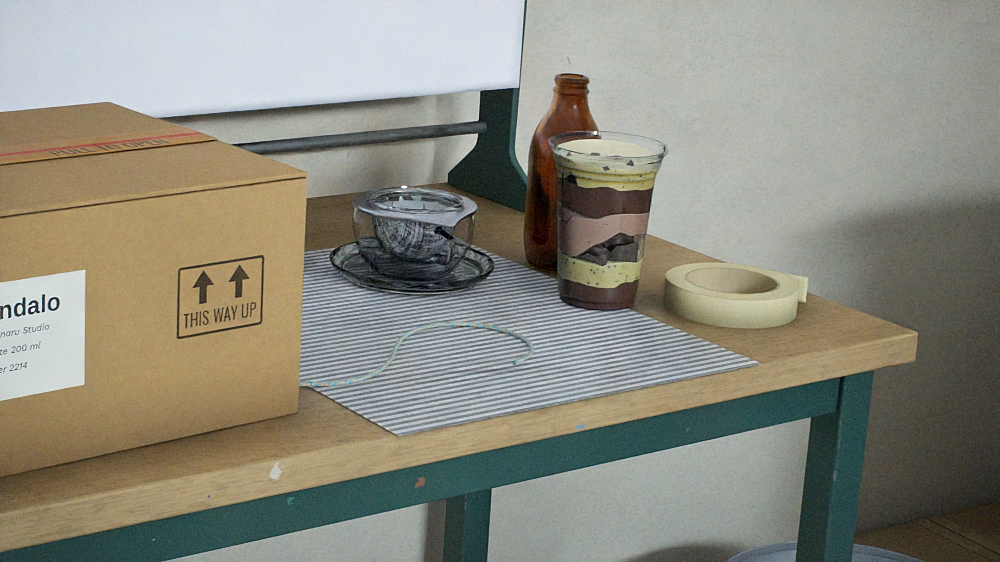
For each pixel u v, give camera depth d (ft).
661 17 7.499
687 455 8.159
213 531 4.576
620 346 5.396
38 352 4.290
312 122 6.720
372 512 4.832
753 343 5.504
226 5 5.781
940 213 8.703
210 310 4.551
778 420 5.591
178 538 4.525
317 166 6.775
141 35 5.647
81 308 4.332
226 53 5.819
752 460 8.393
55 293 4.282
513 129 6.678
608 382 5.116
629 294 5.705
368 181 6.911
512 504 7.669
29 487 4.270
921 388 8.921
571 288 5.691
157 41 5.681
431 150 7.034
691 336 5.516
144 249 4.400
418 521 7.418
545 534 7.808
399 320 5.494
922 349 8.858
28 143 4.711
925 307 8.800
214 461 4.470
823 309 5.845
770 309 5.635
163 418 4.540
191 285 4.502
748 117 7.889
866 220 8.437
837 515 5.814
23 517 4.167
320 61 6.011
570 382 5.099
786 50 7.919
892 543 8.726
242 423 4.686
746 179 7.967
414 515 7.400
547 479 7.742
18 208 4.182
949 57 8.488
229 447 4.554
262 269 4.615
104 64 5.603
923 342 8.851
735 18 7.718
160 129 4.929
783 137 8.029
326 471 4.595
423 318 5.523
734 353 5.399
